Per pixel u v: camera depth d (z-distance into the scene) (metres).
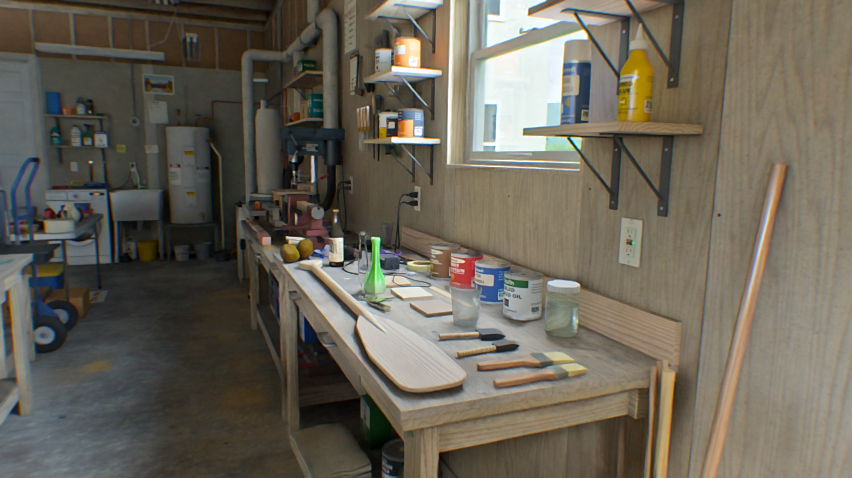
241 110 7.591
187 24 7.200
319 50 4.460
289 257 2.280
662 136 1.210
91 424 2.785
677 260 1.226
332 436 2.524
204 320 4.542
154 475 2.355
